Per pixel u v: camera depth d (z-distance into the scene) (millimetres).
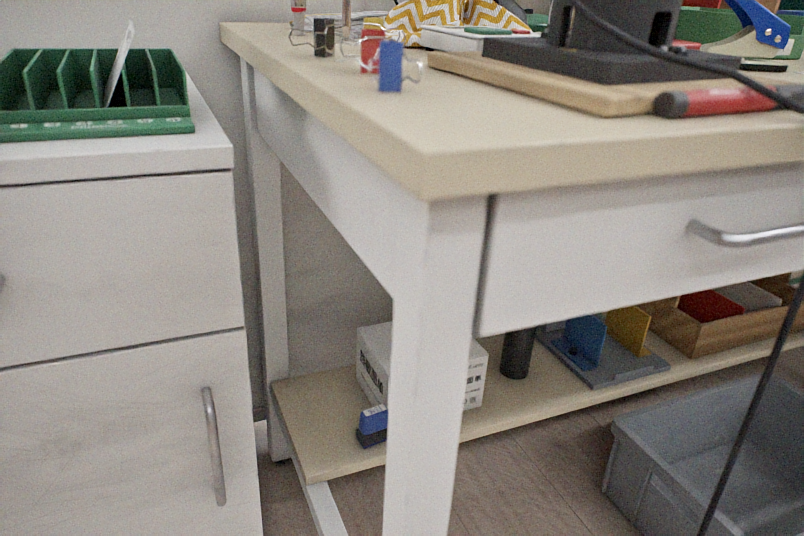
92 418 542
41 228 454
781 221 451
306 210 982
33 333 487
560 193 351
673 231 406
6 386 497
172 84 640
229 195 501
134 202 473
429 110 353
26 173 433
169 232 495
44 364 503
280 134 680
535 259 366
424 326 359
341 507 1022
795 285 1423
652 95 366
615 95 356
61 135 468
